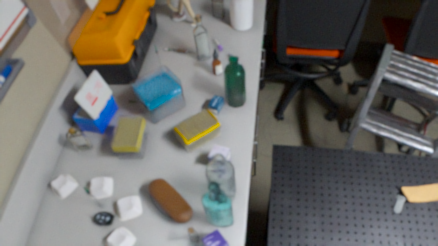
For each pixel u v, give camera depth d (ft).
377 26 6.431
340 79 6.716
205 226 2.402
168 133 2.771
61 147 2.710
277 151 3.035
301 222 2.730
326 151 3.034
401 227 2.706
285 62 5.129
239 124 2.804
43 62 2.382
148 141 2.738
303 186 2.875
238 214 2.440
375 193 2.843
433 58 4.975
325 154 3.019
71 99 2.769
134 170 2.616
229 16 3.502
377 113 5.315
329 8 4.174
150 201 2.494
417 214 2.756
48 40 2.391
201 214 2.443
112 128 2.809
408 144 4.093
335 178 2.908
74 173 2.615
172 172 2.602
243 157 2.656
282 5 4.213
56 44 2.505
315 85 6.163
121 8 2.663
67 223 2.424
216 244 2.167
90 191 2.475
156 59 3.193
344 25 4.437
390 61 3.696
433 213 2.760
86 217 2.443
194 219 2.426
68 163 2.660
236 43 3.282
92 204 2.490
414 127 5.195
